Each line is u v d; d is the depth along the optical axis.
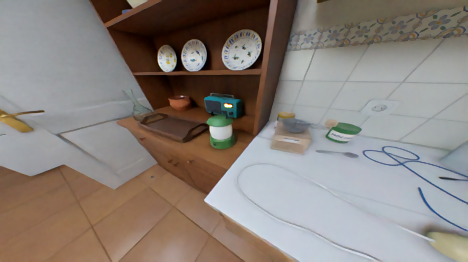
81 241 0.753
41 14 0.550
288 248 0.200
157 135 0.569
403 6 0.308
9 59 0.525
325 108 0.538
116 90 0.863
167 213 0.895
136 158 1.158
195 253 0.694
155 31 0.646
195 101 0.940
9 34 0.508
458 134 0.396
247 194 0.289
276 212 0.251
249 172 0.351
